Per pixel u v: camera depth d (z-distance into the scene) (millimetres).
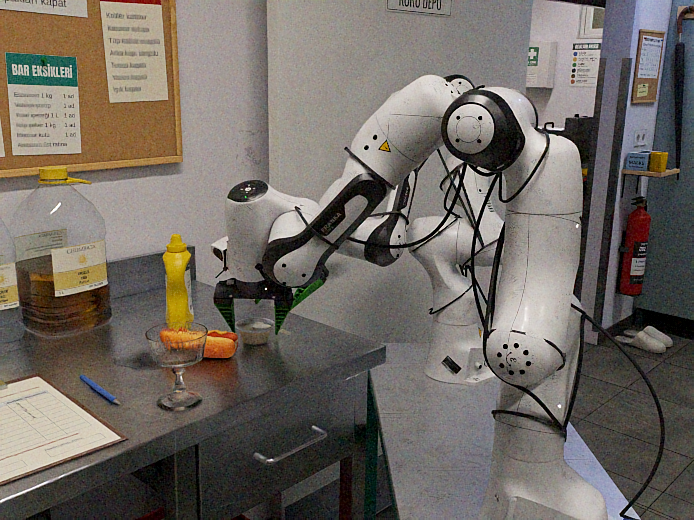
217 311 1632
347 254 1626
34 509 954
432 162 2272
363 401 1480
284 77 1779
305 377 1294
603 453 2843
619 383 3484
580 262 3943
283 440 1319
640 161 3714
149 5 1639
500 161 1021
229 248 1303
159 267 1780
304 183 1894
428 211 2305
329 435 1413
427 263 1713
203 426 1138
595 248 3872
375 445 2025
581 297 3976
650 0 3632
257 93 1931
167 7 1674
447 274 1701
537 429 1111
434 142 1119
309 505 2153
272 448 1301
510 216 1069
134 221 1731
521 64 2624
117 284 1704
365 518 2082
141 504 1903
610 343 3995
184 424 1116
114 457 1029
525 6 2571
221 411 1162
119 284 1708
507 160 1023
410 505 1252
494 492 1174
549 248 1041
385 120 1117
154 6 1648
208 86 1813
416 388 1709
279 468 1325
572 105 7583
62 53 1518
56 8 1491
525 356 1013
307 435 1365
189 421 1126
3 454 1019
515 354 1017
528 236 1047
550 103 7743
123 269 1708
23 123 1484
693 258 3971
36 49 1478
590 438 2957
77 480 992
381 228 1556
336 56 1891
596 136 3761
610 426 3060
